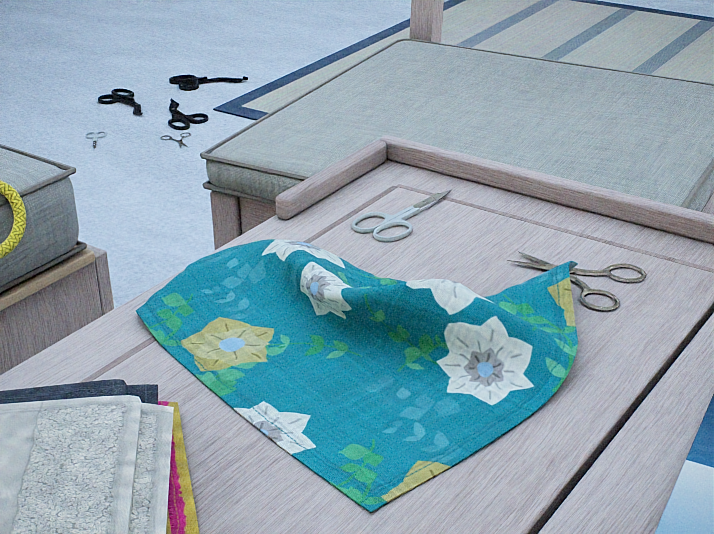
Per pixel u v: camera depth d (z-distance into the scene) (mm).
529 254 745
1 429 527
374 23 3075
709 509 510
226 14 3170
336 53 2823
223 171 1035
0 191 1029
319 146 1047
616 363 628
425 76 1225
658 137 1055
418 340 626
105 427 528
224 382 613
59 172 1091
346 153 1029
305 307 675
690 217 757
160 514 482
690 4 3215
